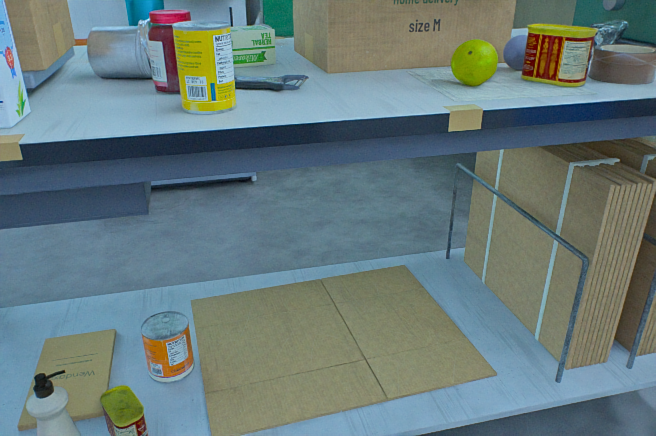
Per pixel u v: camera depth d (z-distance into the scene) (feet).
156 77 2.709
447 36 3.295
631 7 3.662
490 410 3.679
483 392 3.829
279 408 3.669
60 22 3.031
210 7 7.756
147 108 2.504
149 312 4.691
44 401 3.165
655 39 3.504
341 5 3.048
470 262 5.296
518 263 4.482
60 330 4.473
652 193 3.493
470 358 4.110
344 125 2.351
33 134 2.155
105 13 7.472
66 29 3.159
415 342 4.280
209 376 3.947
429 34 3.259
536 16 9.261
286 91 2.796
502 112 2.509
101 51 2.935
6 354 4.209
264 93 2.759
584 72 2.819
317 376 3.943
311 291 4.925
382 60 3.247
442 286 5.036
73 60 3.612
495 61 2.752
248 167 2.490
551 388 3.862
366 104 2.554
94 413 3.620
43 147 2.095
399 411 3.674
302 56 3.716
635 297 4.082
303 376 3.943
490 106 2.513
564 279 3.925
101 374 3.944
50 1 2.860
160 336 3.790
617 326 4.298
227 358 4.120
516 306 4.584
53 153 2.113
